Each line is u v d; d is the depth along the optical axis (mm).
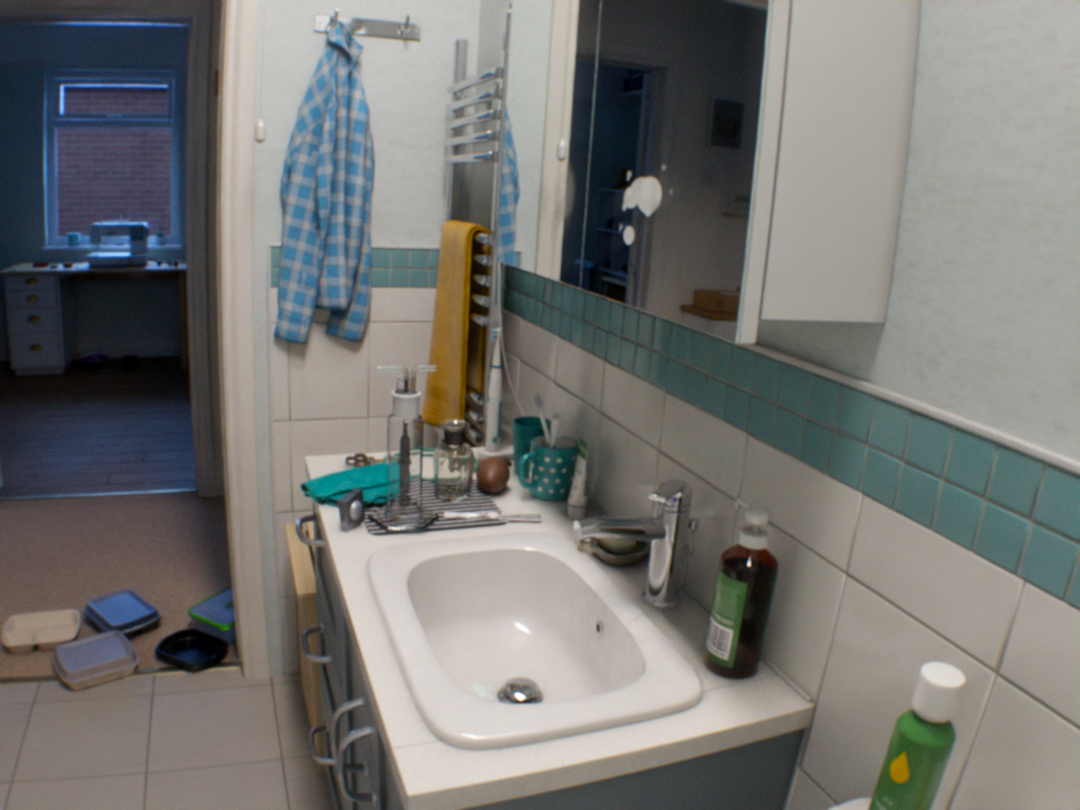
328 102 1779
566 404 1471
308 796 1744
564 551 1156
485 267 1709
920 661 700
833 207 685
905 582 719
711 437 1028
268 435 2015
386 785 917
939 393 685
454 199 1930
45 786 1627
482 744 741
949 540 670
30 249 5338
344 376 2038
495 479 1359
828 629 823
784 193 663
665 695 826
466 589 1147
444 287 1855
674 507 999
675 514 1001
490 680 1048
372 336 2036
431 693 802
